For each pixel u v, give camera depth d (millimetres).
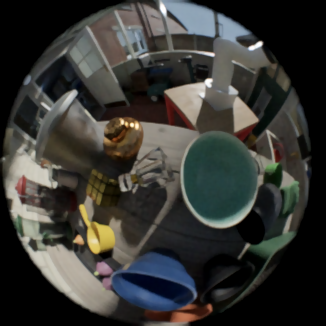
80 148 158
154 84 1261
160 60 983
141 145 220
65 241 144
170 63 1103
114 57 1266
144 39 1525
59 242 112
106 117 1818
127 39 619
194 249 121
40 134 58
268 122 477
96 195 139
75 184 222
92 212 192
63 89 1662
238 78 714
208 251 111
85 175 239
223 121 252
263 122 599
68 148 129
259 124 710
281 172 64
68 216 206
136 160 219
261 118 631
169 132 217
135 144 185
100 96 1536
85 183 229
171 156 196
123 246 149
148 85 1466
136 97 1812
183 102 316
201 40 1238
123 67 1327
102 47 749
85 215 166
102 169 227
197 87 343
